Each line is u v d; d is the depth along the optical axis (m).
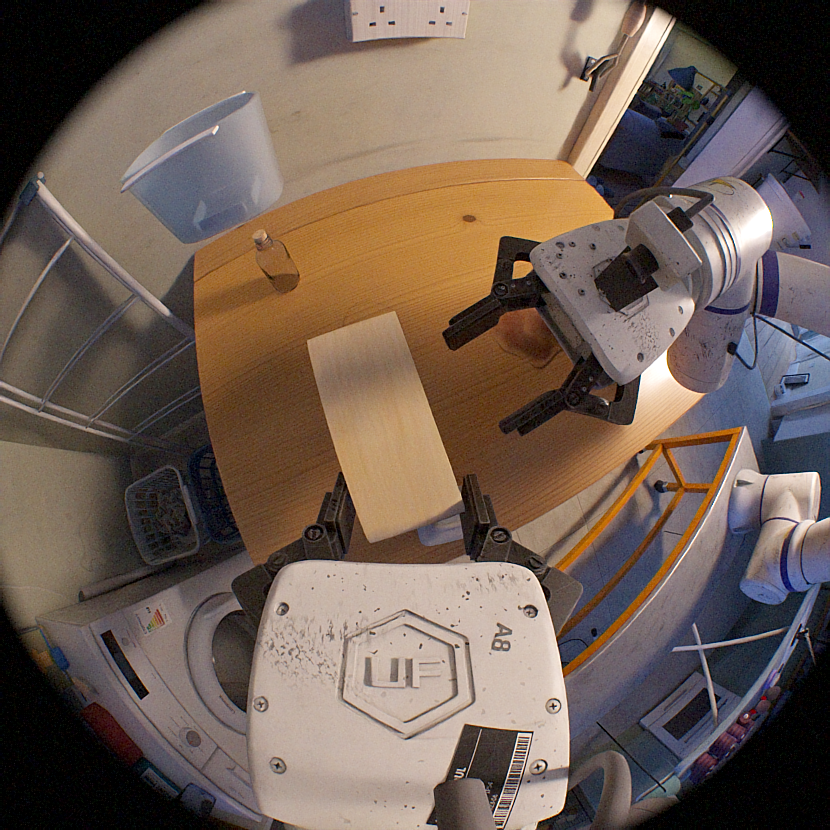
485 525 0.126
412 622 0.071
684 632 0.390
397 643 0.065
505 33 0.130
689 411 1.155
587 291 0.137
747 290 0.129
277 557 0.106
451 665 0.059
